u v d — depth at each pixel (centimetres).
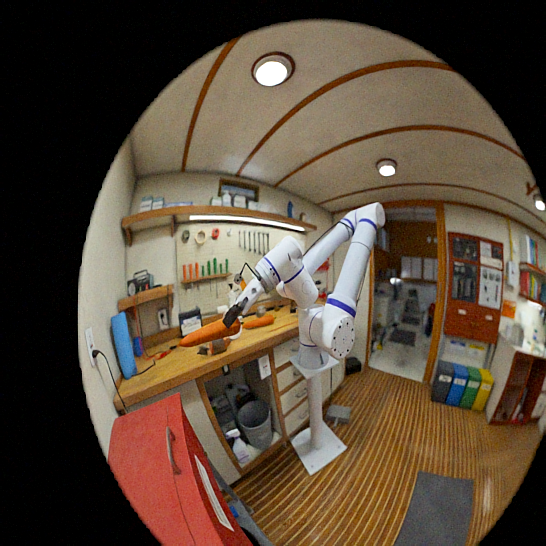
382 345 277.4
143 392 25.3
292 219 133.7
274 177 111.1
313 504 63.9
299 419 115.3
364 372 207.4
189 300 82.2
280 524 48.4
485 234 81.7
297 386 109.1
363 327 217.0
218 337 39.4
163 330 66.8
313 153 84.5
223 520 12.3
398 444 99.1
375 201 162.9
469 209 89.0
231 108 29.2
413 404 137.2
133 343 38.5
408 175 93.6
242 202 97.4
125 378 22.1
